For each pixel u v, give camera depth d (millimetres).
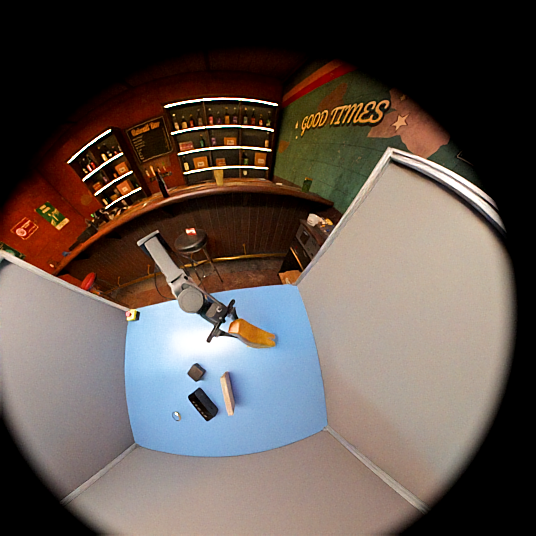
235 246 1397
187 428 340
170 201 505
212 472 203
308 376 464
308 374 468
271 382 454
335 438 265
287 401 419
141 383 392
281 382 454
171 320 532
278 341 524
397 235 101
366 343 234
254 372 469
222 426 363
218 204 791
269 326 549
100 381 237
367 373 219
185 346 491
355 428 204
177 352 477
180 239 751
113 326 390
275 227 1161
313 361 491
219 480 170
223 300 587
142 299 1326
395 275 133
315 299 490
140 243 214
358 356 262
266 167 1186
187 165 938
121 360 399
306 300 571
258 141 783
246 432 357
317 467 168
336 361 368
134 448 211
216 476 186
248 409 403
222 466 238
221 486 145
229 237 1229
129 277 1278
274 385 449
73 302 174
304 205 855
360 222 176
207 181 1309
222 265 1578
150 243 228
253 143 817
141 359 439
